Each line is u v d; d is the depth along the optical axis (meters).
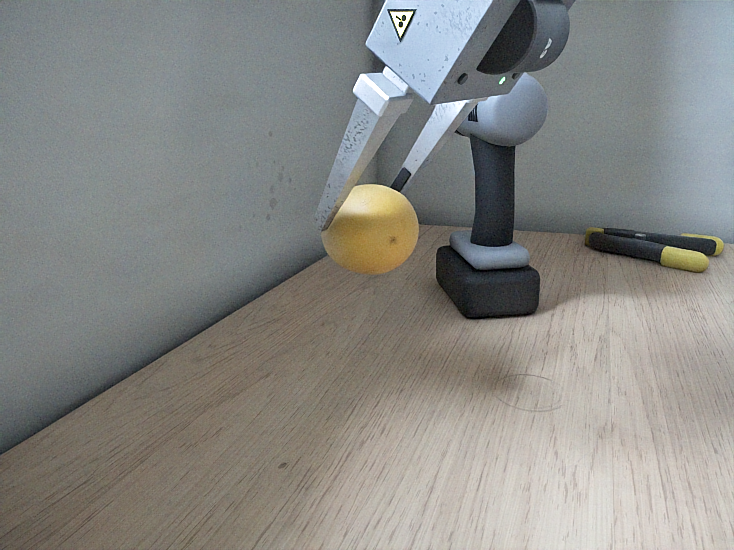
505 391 0.396
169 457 0.334
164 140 0.470
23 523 0.285
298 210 0.697
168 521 0.283
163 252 0.481
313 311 0.553
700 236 0.690
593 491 0.295
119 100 0.422
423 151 0.379
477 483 0.304
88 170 0.402
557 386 0.401
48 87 0.367
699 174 0.757
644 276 0.626
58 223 0.383
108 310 0.431
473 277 0.507
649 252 0.674
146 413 0.382
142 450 0.341
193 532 0.276
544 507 0.285
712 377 0.406
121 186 0.432
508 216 0.509
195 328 0.531
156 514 0.288
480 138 0.495
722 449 0.326
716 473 0.306
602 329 0.492
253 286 0.618
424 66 0.268
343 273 0.668
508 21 0.260
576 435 0.343
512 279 0.510
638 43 0.738
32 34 0.353
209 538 0.272
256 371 0.436
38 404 0.382
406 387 0.405
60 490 0.308
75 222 0.396
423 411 0.374
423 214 0.927
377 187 0.362
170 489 0.307
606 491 0.295
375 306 0.561
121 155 0.429
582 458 0.322
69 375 0.403
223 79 0.535
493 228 0.512
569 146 0.809
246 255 0.600
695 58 0.719
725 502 0.285
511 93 0.442
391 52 0.277
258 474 0.317
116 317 0.439
